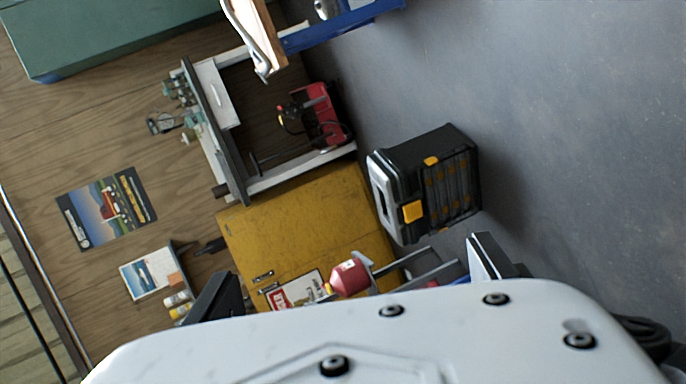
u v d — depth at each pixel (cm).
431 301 11.3
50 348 464.9
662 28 134.0
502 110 215.6
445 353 9.4
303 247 440.1
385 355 9.6
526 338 9.5
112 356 11.5
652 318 182.8
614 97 157.9
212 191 445.9
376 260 455.7
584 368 8.6
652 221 164.3
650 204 162.1
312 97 408.4
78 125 437.7
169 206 459.0
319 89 409.2
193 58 454.6
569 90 174.5
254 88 468.3
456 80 239.9
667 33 133.3
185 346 11.3
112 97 442.1
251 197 474.7
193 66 398.6
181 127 429.2
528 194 223.4
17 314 456.8
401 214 251.3
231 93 464.0
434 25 237.9
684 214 151.7
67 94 434.1
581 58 163.8
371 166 251.3
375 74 328.7
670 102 140.7
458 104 247.3
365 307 11.5
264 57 248.2
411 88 288.2
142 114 448.5
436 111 271.5
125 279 455.0
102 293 451.7
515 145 217.3
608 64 154.9
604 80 158.8
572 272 216.8
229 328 11.7
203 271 469.8
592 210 188.8
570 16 160.9
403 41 273.6
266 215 431.1
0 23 419.3
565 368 8.6
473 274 18.2
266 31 236.2
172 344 11.5
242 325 11.7
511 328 9.9
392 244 454.2
